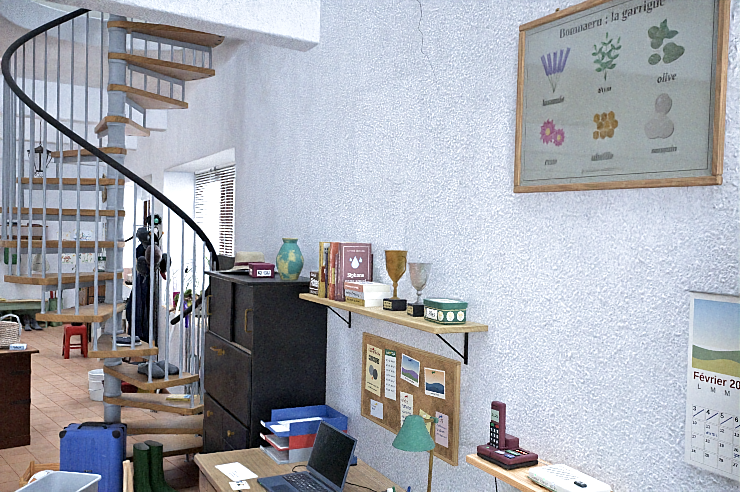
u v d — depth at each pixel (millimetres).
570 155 2129
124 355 4316
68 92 7084
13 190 4906
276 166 4512
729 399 1658
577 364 2109
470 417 2594
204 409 4332
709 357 1706
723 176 1683
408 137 3018
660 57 1837
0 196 12332
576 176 2106
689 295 1764
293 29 3803
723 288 1680
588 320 2070
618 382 1966
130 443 5975
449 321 2477
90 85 7117
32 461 5085
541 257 2256
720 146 1670
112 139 4873
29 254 4319
